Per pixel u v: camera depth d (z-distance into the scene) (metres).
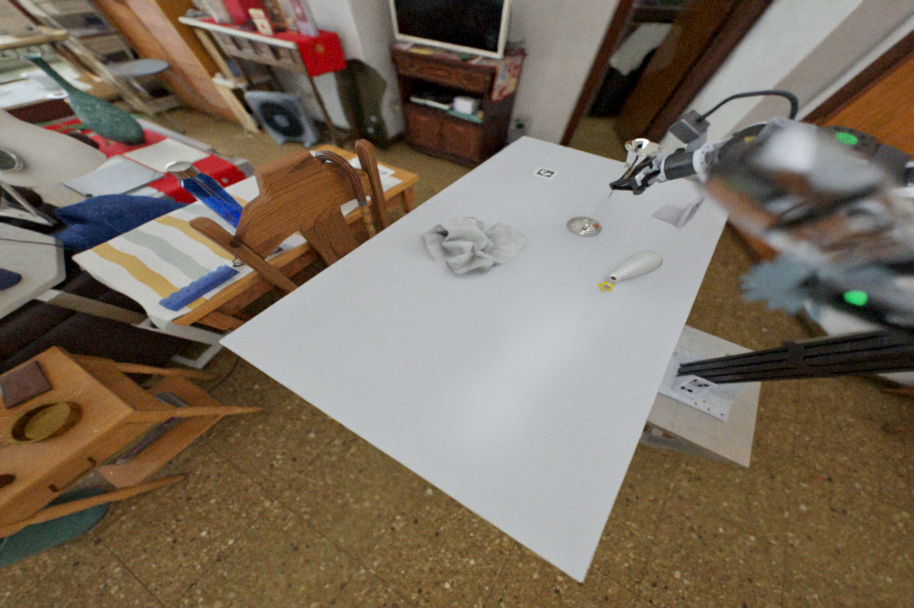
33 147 0.477
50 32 1.881
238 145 2.292
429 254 0.636
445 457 0.406
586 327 0.538
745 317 1.461
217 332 1.324
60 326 0.801
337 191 0.681
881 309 0.145
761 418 1.170
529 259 0.636
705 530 0.953
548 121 2.036
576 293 0.584
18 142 0.466
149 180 1.066
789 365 0.530
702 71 1.718
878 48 1.220
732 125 1.596
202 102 2.368
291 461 1.033
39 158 0.482
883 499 1.019
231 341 0.500
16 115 1.257
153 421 0.721
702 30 1.684
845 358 0.454
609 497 0.384
